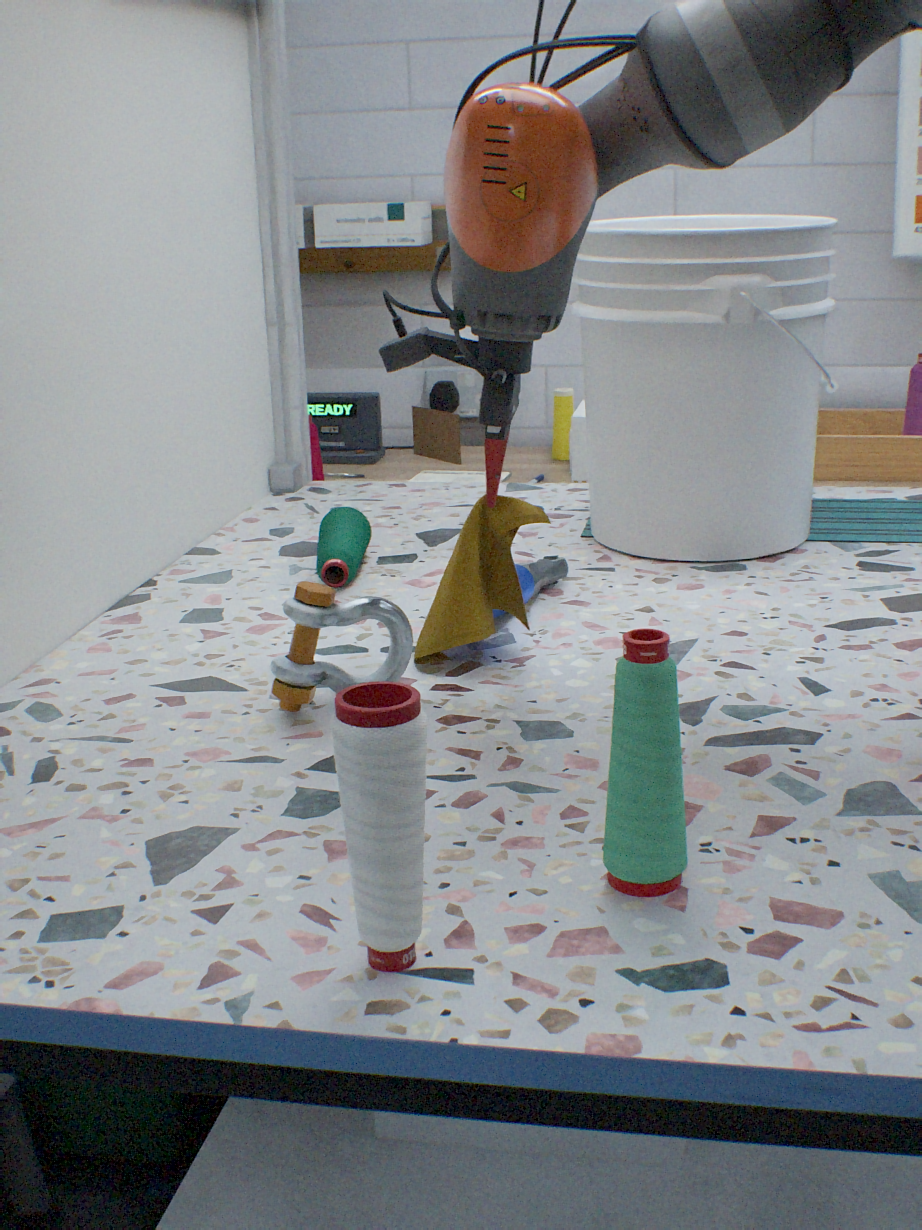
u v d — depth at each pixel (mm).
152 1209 2004
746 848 1004
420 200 2558
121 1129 2083
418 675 1356
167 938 913
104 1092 2065
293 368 2080
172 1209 1669
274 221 2031
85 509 1523
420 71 2492
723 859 990
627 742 918
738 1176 1692
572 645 1422
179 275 1751
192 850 1029
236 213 1936
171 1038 832
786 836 1019
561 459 2512
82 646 1468
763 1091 771
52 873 1001
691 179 2465
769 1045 784
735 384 1609
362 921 858
